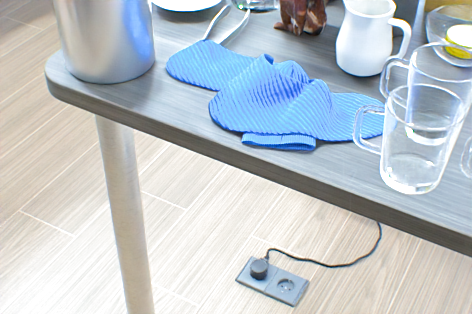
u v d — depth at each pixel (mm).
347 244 1636
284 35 934
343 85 843
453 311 1491
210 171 1832
